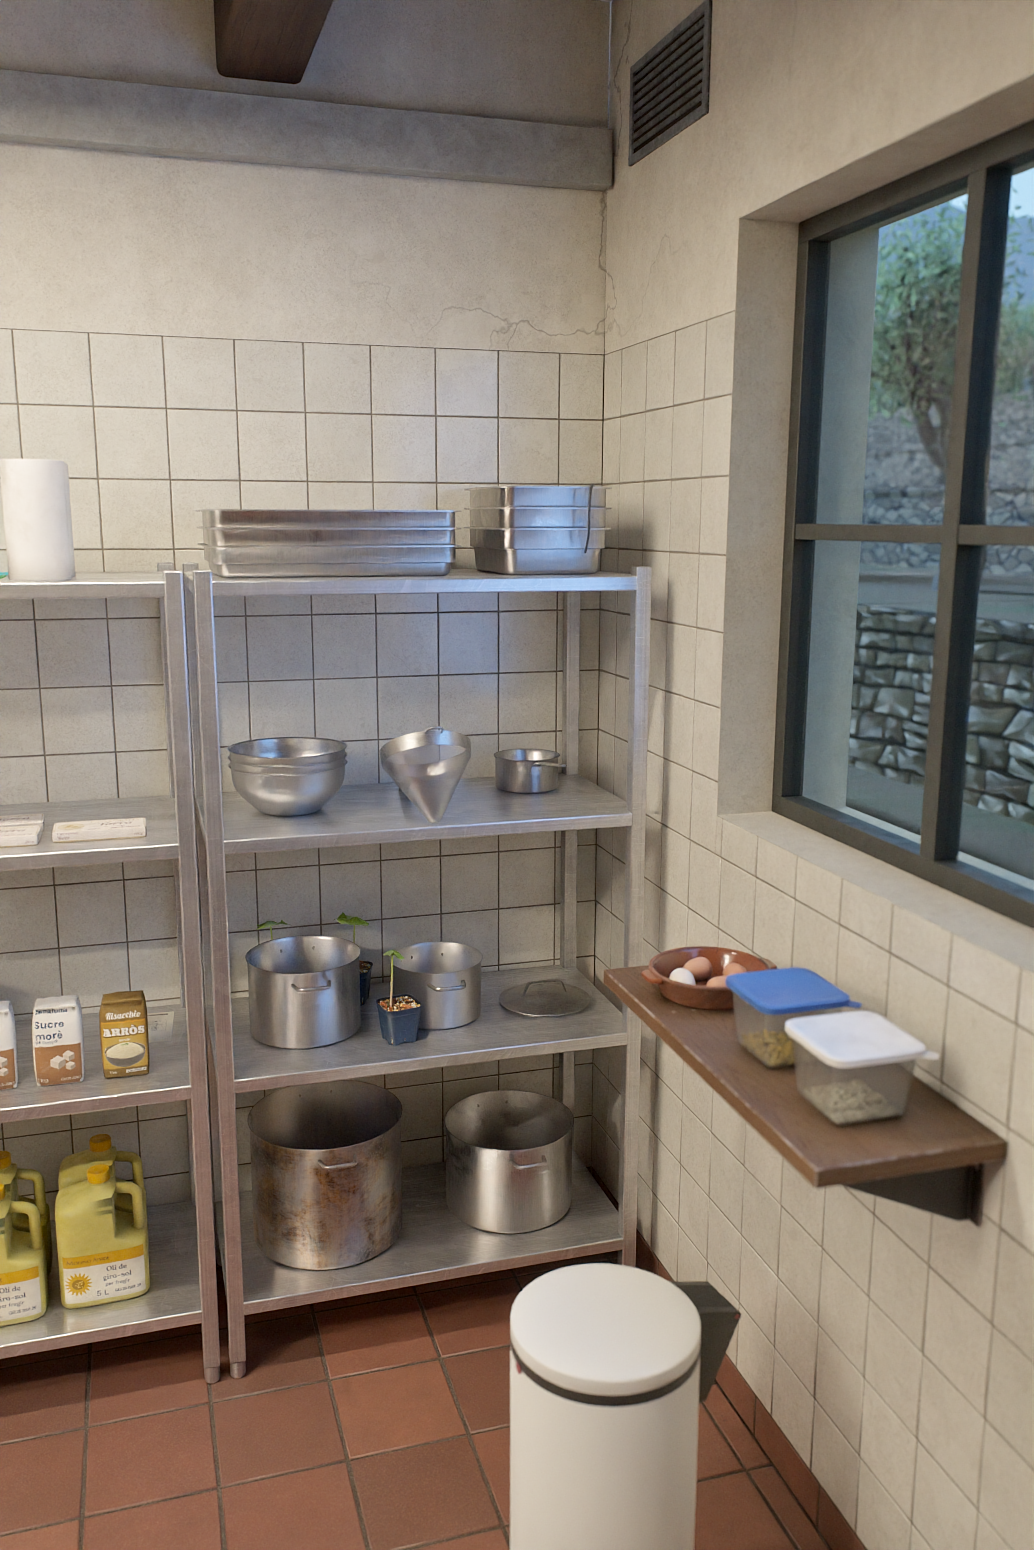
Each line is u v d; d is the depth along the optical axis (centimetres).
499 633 314.1
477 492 286.7
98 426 278.8
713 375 252.7
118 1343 292.0
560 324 303.6
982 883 200.4
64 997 264.7
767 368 246.4
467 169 284.8
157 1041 285.9
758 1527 239.5
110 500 282.4
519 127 286.3
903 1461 209.4
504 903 328.5
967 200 195.1
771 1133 181.5
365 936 319.3
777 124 223.9
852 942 214.7
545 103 292.9
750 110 232.9
